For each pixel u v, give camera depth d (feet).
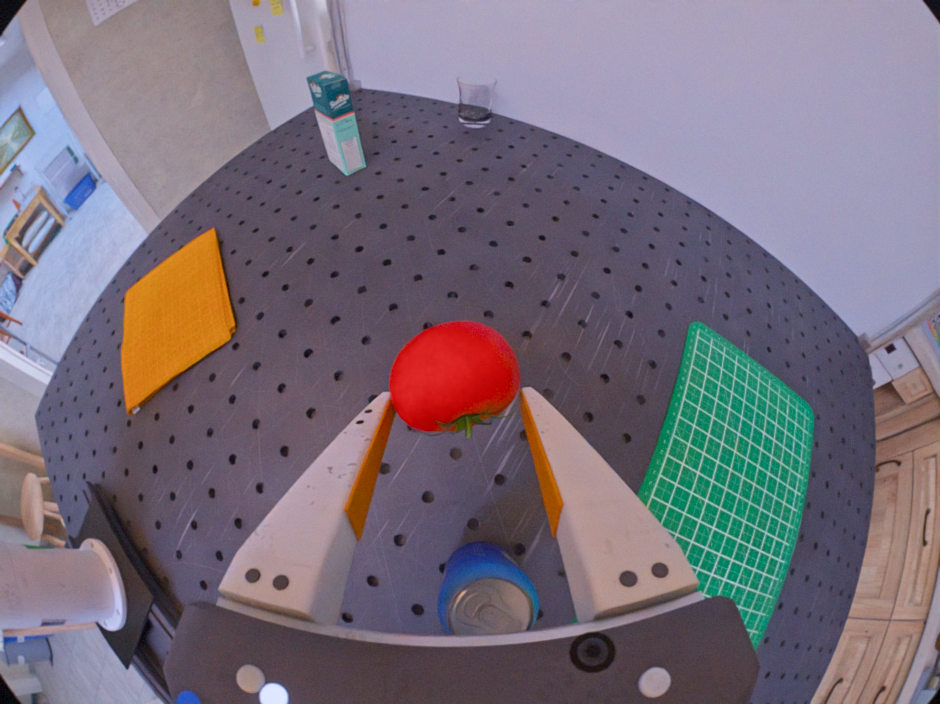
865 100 0.444
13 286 3.865
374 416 0.421
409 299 1.253
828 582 0.720
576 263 1.374
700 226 1.593
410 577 0.845
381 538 0.892
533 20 1.252
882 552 1.040
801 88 0.708
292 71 2.558
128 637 0.447
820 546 0.816
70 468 0.771
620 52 1.201
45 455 0.743
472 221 1.450
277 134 1.879
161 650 0.538
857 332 1.370
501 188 1.571
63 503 0.677
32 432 1.771
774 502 0.929
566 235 1.446
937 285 0.579
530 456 1.025
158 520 0.798
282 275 1.287
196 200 1.560
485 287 1.292
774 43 0.625
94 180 6.656
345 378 1.106
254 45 2.282
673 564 0.186
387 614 0.786
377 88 2.184
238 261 1.322
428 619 0.789
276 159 1.709
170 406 1.001
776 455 1.017
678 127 1.395
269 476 0.940
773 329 1.313
